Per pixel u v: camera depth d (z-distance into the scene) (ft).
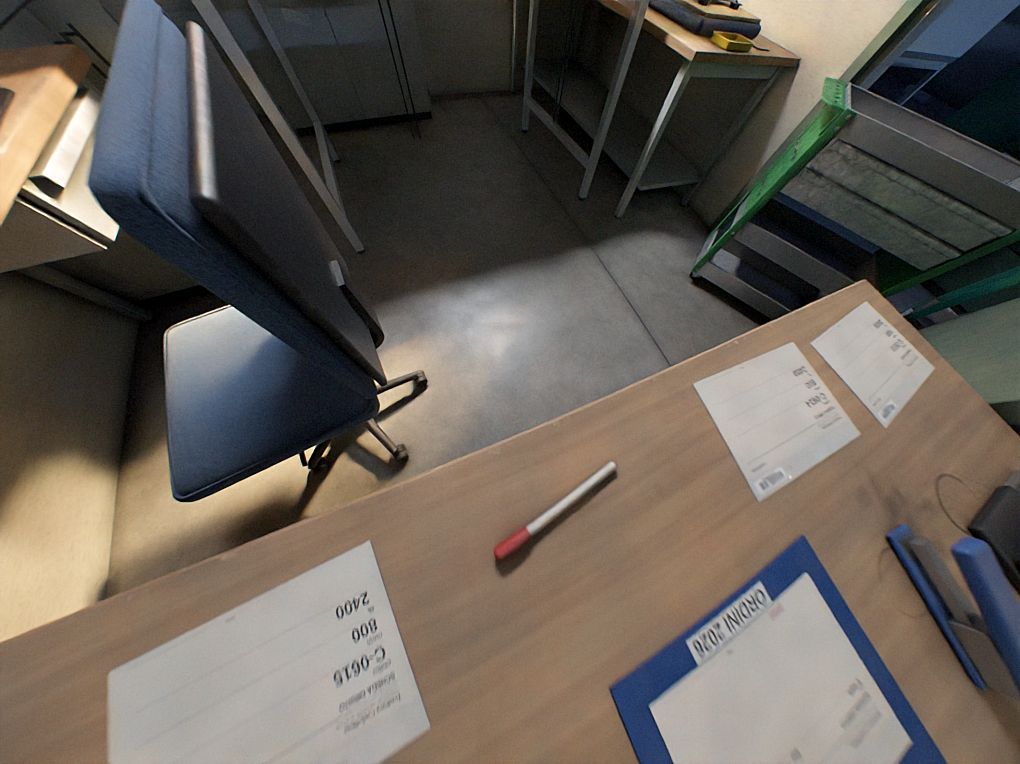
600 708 0.575
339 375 1.233
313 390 1.667
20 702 0.468
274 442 1.529
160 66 0.652
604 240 4.668
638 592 0.679
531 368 3.542
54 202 1.279
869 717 0.594
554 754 0.535
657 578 0.696
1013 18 6.365
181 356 1.658
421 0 4.775
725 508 0.787
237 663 0.536
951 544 0.807
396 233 4.248
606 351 3.761
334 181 3.610
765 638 0.649
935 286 5.260
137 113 0.509
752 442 0.880
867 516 0.818
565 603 0.655
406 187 4.729
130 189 0.430
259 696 0.519
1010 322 1.821
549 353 3.655
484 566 0.671
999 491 0.885
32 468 2.013
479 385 3.380
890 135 2.095
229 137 0.714
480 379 3.412
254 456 1.491
